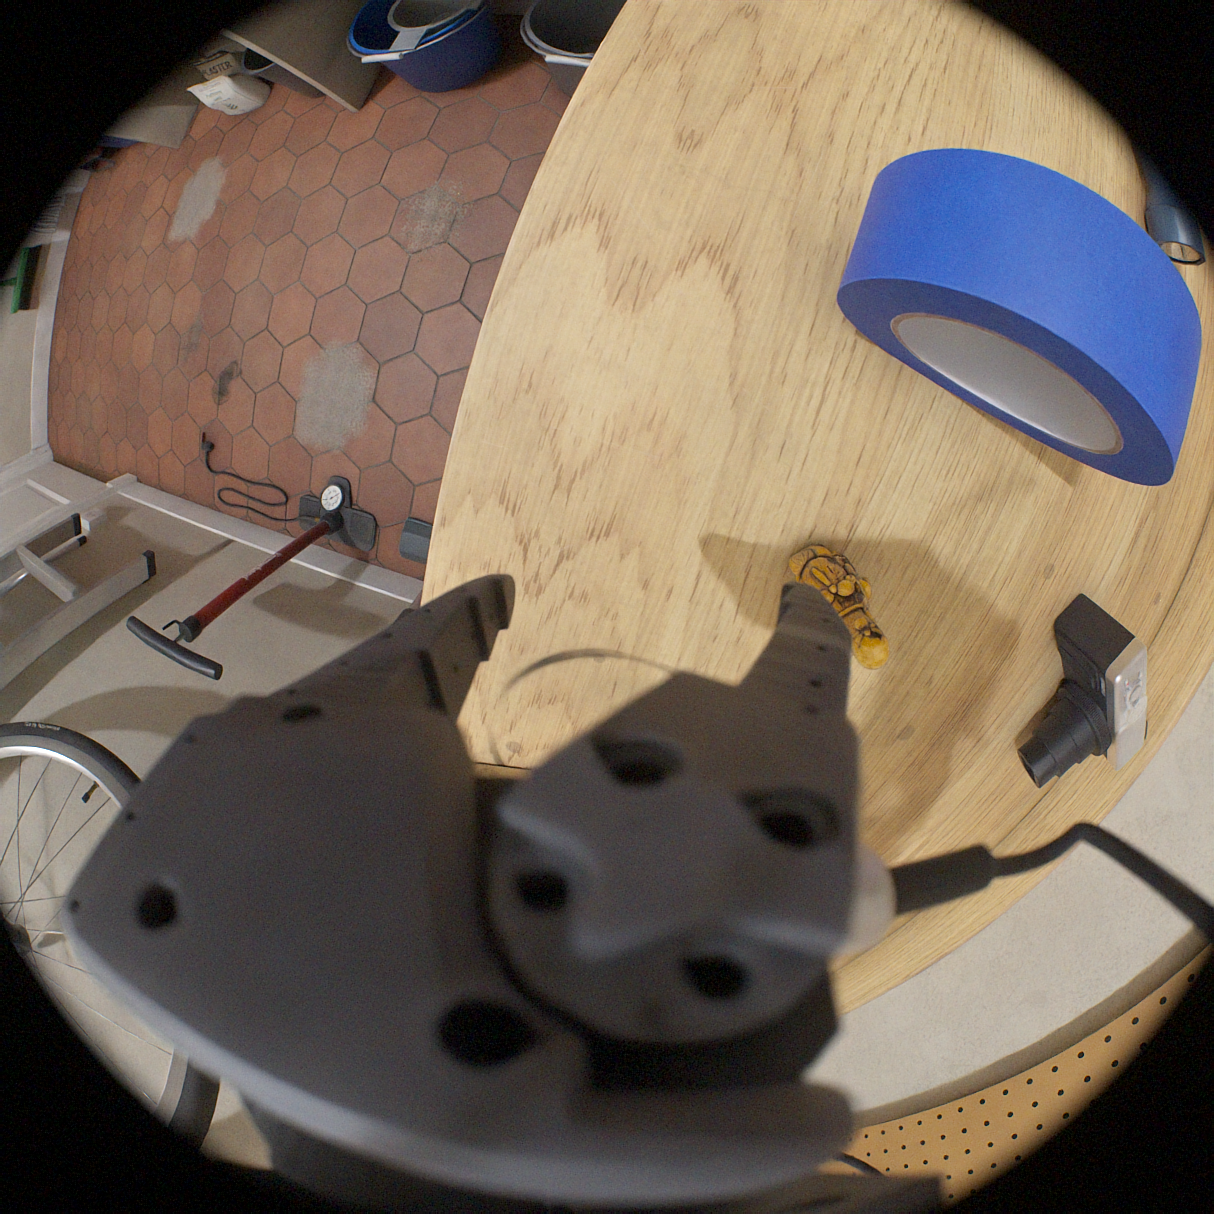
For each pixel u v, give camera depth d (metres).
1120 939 0.141
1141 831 0.172
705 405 0.167
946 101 0.088
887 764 0.248
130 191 0.548
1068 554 0.183
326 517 1.073
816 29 0.080
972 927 0.285
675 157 0.122
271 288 0.840
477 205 0.789
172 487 1.080
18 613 0.462
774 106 0.107
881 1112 0.234
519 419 0.171
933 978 0.303
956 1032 0.235
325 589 1.041
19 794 0.260
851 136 0.109
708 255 0.141
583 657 0.217
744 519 0.186
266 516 1.122
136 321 0.808
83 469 1.022
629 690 0.225
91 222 0.546
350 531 1.136
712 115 0.112
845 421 0.166
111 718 0.489
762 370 0.160
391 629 0.074
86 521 0.771
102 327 0.785
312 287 0.853
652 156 0.123
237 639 0.790
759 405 0.166
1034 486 0.169
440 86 0.592
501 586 0.097
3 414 0.613
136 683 0.573
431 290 0.881
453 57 0.487
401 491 1.101
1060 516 0.174
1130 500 0.164
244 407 0.984
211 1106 0.133
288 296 0.857
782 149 0.117
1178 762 0.159
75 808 0.332
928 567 0.192
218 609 0.690
